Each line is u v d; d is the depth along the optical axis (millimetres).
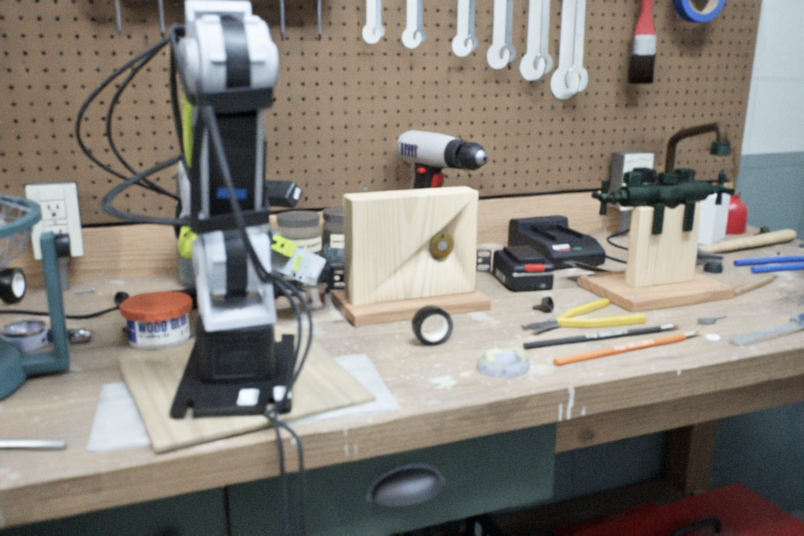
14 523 703
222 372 845
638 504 1778
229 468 767
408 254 1120
